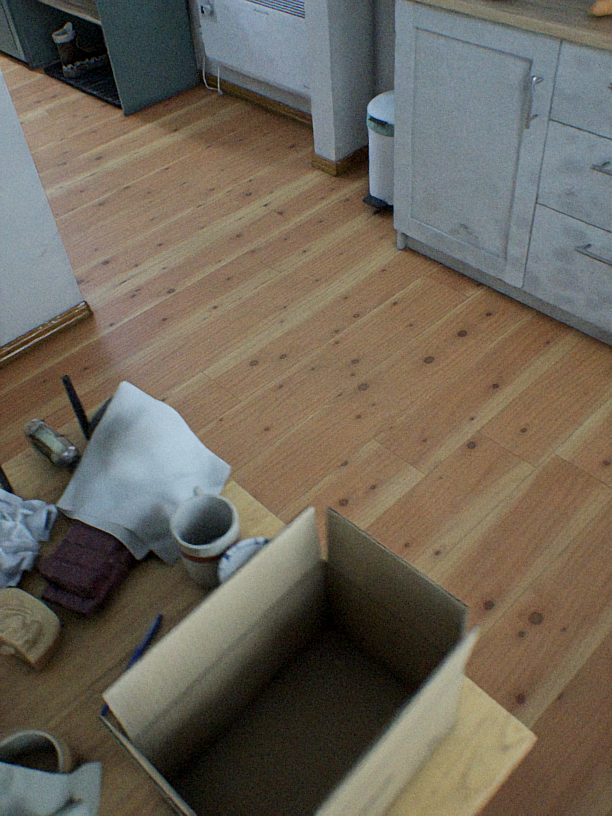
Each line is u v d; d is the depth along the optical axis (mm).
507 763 812
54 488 1122
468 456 2063
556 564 1814
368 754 599
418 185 2489
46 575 960
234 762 828
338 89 2923
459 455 2067
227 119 3580
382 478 2032
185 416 2246
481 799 789
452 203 2422
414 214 2577
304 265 2727
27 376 2421
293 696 874
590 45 1795
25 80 4079
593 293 2197
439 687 688
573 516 1904
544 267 2278
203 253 2826
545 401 2182
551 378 2245
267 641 826
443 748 827
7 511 1070
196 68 3822
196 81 3859
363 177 3122
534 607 1741
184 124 3576
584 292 2219
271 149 3345
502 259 2395
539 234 2224
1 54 4367
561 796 1464
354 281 2640
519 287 2395
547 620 1717
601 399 2172
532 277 2333
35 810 764
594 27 1803
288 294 2616
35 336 2500
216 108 3671
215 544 919
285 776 814
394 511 1955
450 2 2008
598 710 1571
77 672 919
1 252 2284
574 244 2153
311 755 828
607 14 1830
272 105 3571
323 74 2886
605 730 1542
